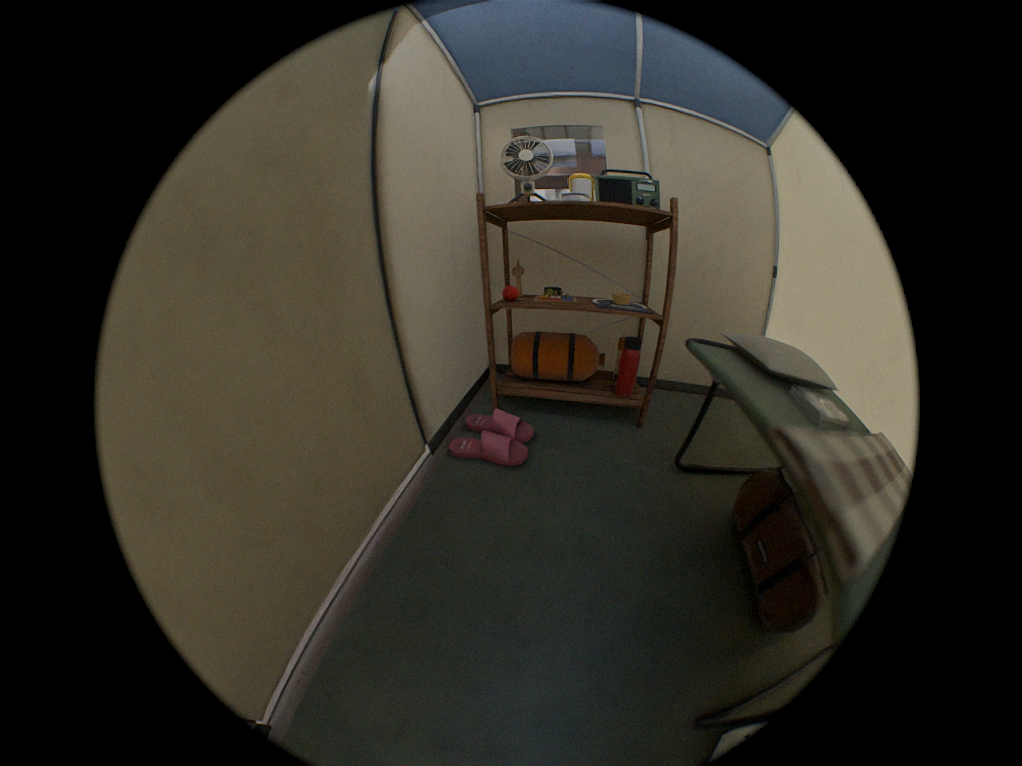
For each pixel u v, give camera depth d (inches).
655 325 37.77
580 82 13.97
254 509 9.28
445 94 14.54
